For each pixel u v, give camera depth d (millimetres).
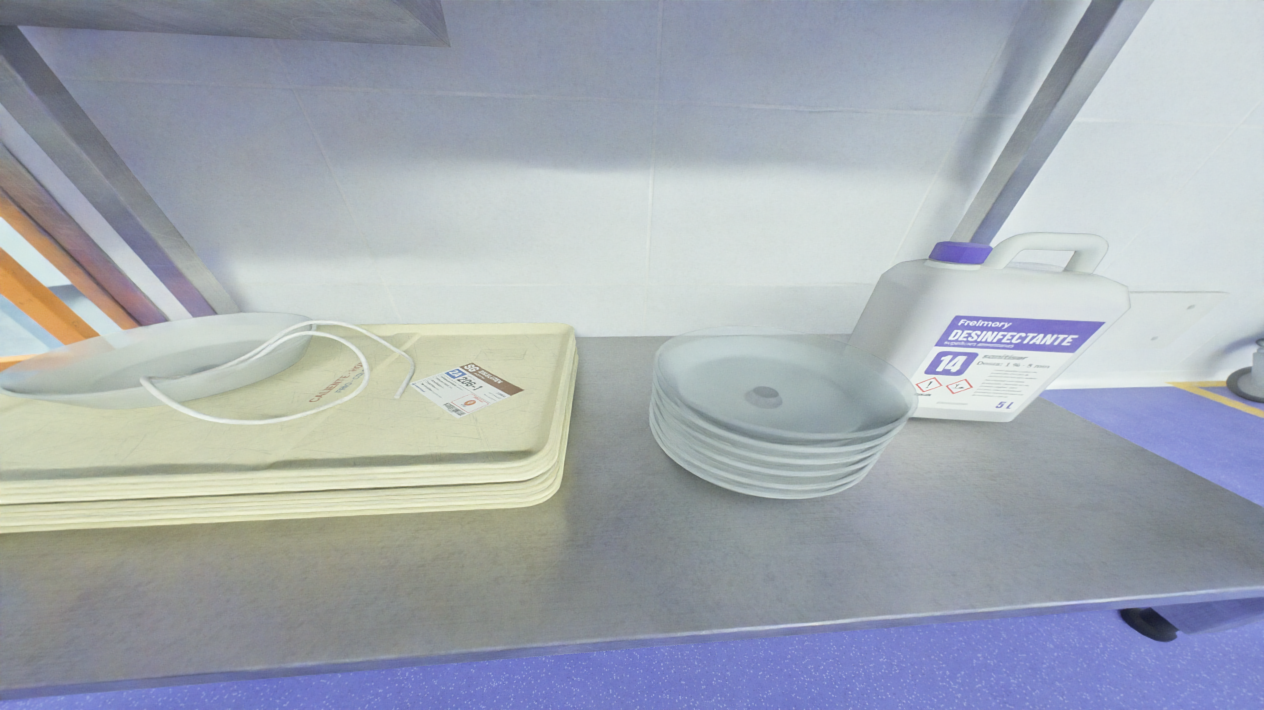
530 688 354
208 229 554
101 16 322
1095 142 568
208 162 500
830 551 296
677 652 383
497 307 678
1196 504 349
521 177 540
